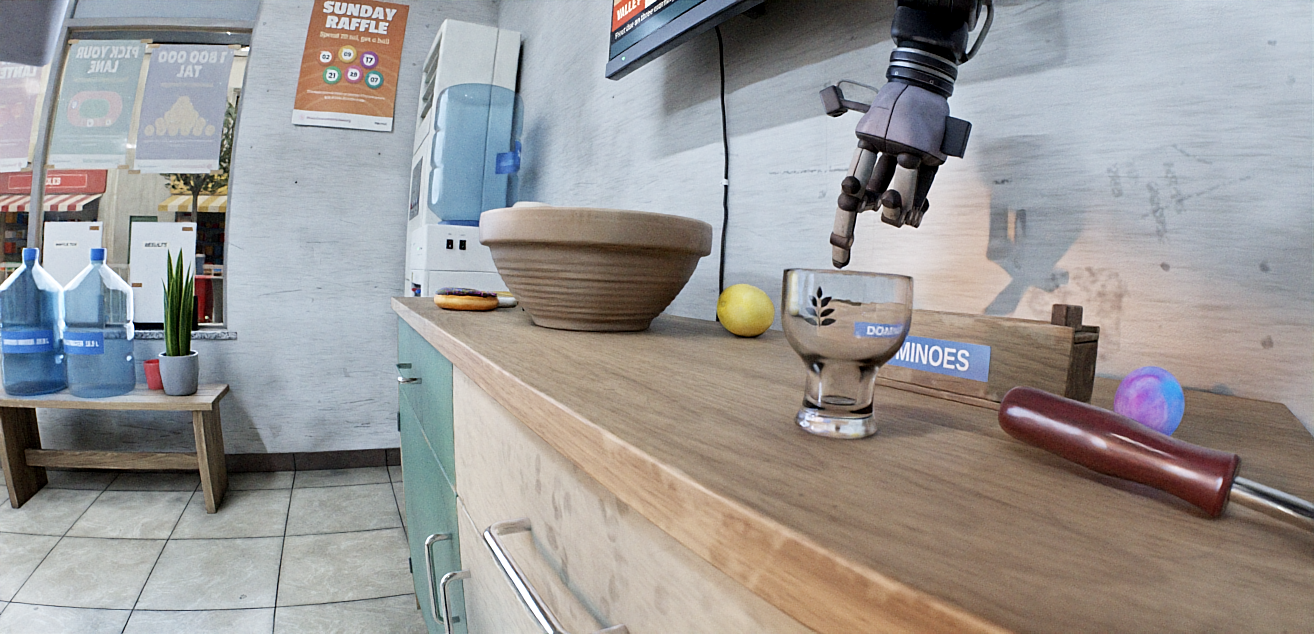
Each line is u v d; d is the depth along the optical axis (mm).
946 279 507
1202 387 279
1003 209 448
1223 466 90
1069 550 97
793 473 164
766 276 744
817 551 114
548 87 1505
